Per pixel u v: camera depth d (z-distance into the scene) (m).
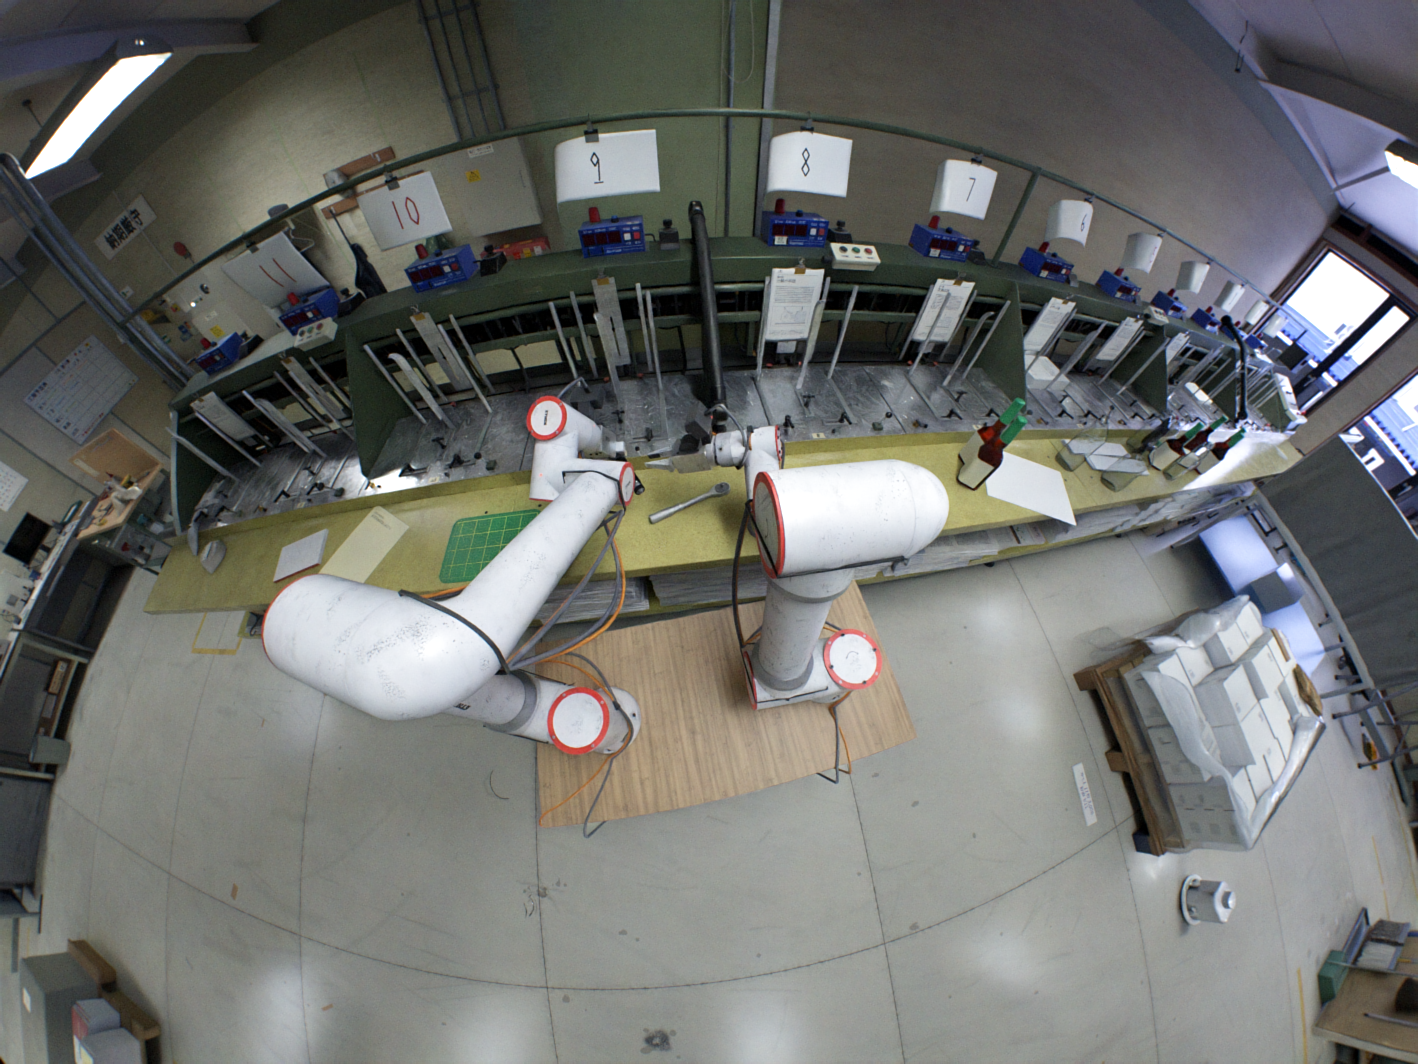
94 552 1.251
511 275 0.940
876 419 1.100
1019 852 0.995
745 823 1.142
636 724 0.704
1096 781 1.095
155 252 1.186
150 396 1.875
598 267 0.931
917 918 0.914
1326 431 1.375
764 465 0.705
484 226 2.206
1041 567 1.704
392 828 1.032
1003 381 1.213
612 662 0.801
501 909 0.926
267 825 0.911
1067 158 1.203
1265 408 1.474
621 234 0.944
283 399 0.964
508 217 2.199
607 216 1.503
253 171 1.240
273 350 0.853
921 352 1.133
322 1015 0.515
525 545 0.361
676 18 0.816
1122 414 1.221
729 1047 0.687
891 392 1.184
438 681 0.233
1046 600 1.596
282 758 1.095
